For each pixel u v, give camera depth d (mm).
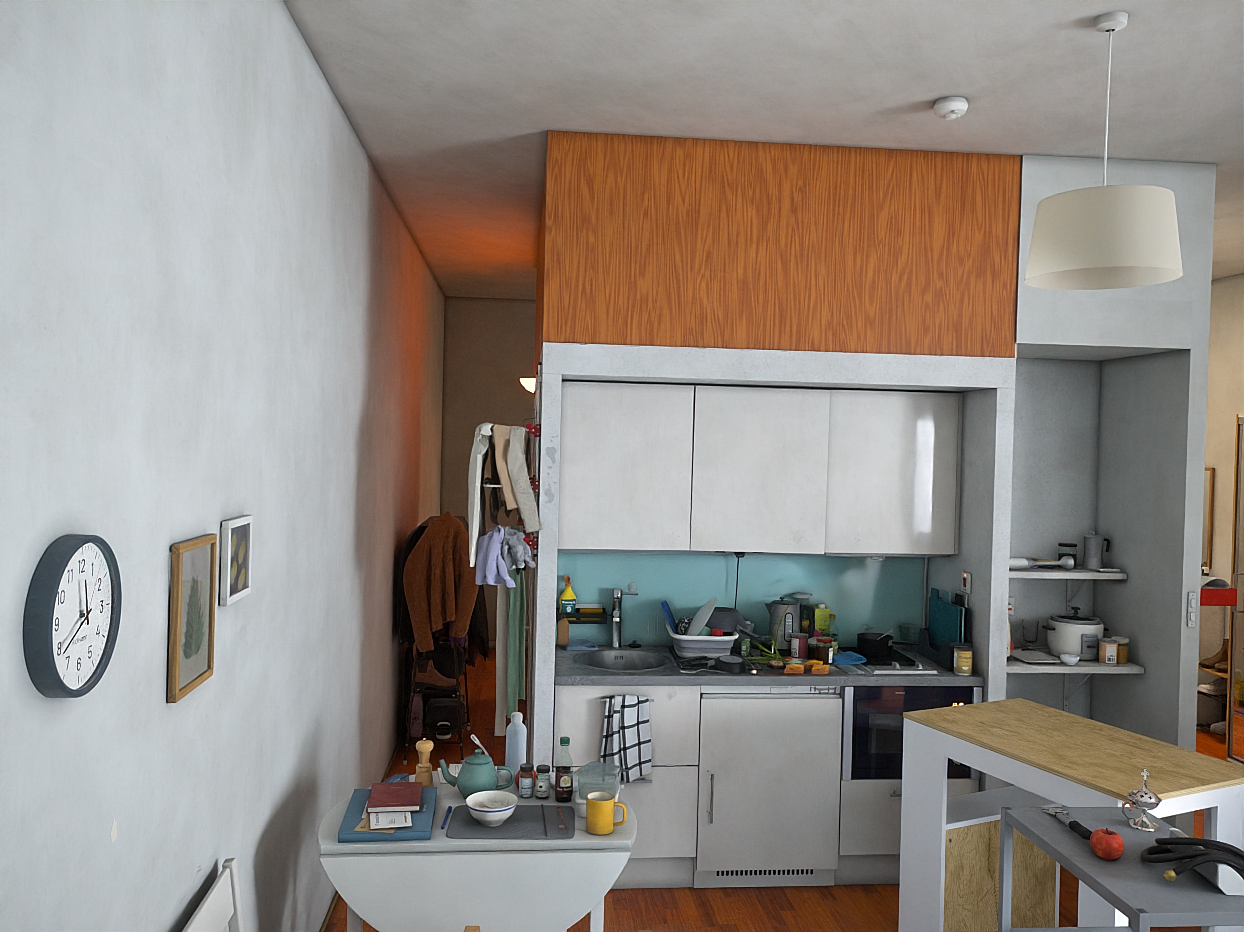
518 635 4505
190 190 2061
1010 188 4072
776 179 3976
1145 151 3990
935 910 3387
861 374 4015
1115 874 2280
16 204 1367
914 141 3919
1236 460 5769
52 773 1512
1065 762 3020
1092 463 4794
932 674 4147
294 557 3079
